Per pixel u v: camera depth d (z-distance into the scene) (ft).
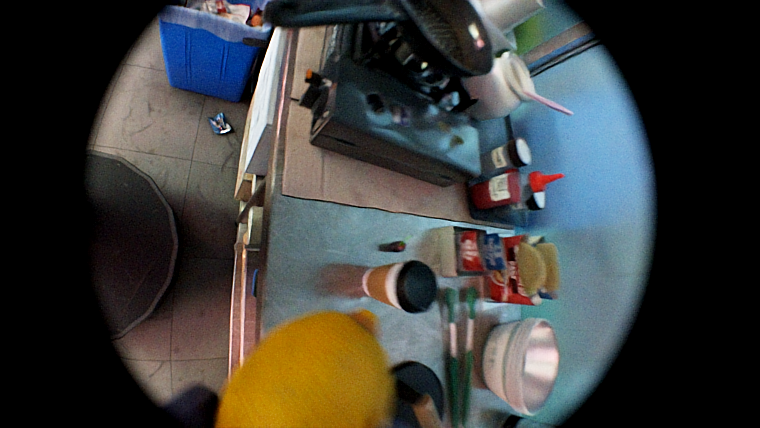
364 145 1.158
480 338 1.678
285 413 0.259
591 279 9.665
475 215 1.757
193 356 2.864
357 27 1.137
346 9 0.710
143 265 2.173
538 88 12.015
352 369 0.319
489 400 1.632
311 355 0.316
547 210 2.753
